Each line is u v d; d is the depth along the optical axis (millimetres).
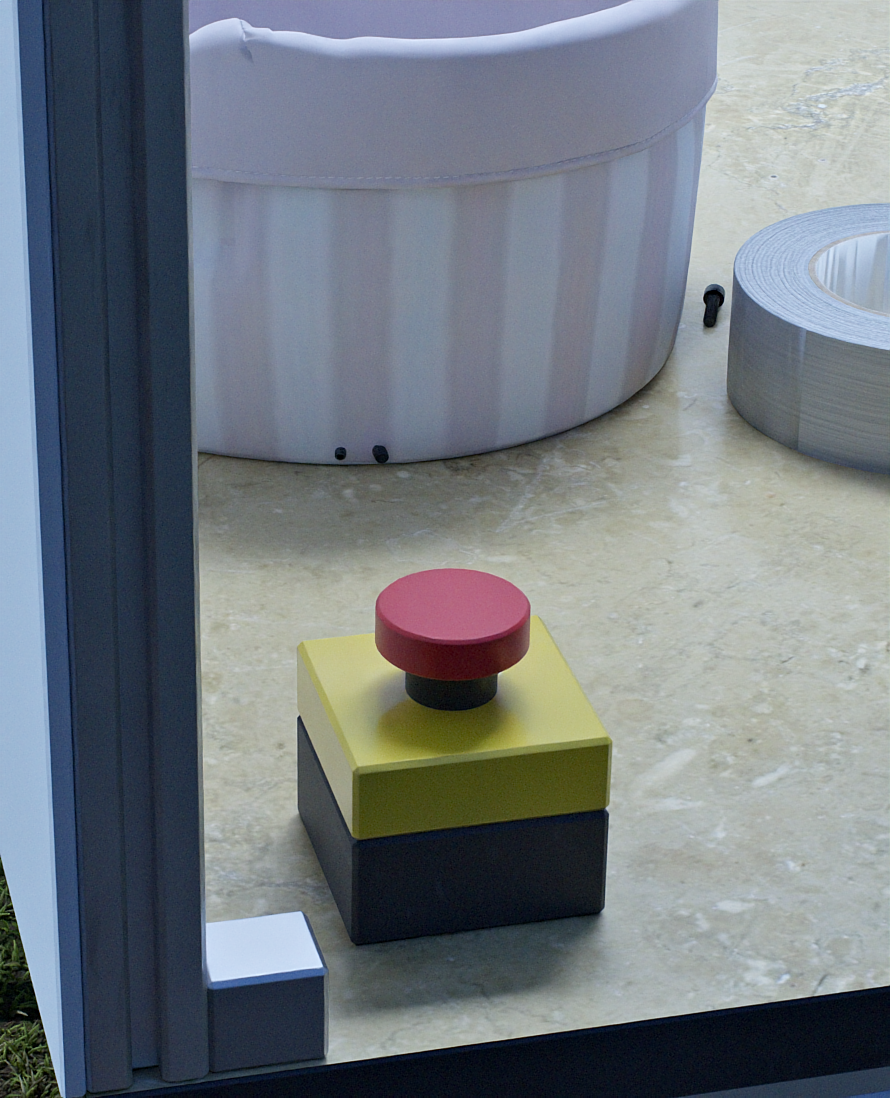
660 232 1103
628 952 841
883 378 1073
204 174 1034
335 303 1050
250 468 1084
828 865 879
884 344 1072
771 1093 851
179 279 692
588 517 1057
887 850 886
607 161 1056
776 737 937
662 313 1125
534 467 1088
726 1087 833
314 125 1018
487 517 1056
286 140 1022
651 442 1107
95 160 675
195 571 726
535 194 1050
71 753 740
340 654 867
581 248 1071
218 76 1020
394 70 1008
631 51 1041
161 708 739
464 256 1051
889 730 942
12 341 719
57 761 739
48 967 781
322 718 848
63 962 764
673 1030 820
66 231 681
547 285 1070
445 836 832
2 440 761
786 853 884
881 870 877
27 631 750
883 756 929
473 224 1046
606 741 831
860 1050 838
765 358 1102
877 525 1055
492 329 1069
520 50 1015
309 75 1011
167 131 676
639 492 1073
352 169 1025
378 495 1068
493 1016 816
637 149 1063
